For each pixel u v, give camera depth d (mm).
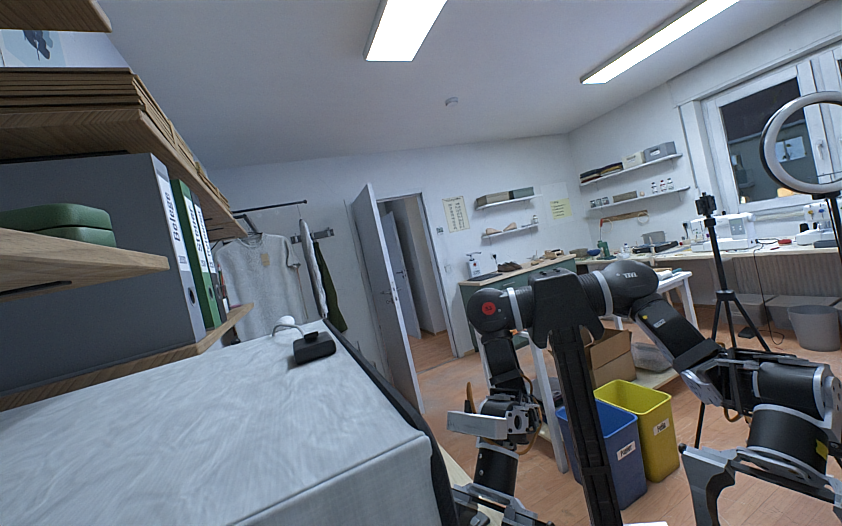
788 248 2432
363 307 3491
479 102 2930
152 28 1367
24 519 151
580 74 2829
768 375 386
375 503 131
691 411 2046
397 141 3462
